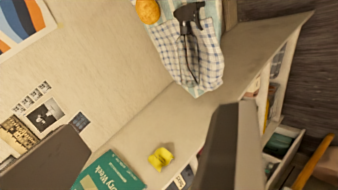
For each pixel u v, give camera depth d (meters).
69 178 0.073
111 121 0.798
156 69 0.848
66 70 0.614
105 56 0.680
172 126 0.694
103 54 0.673
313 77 0.987
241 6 1.020
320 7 0.805
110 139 0.813
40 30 0.517
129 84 0.788
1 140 0.559
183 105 0.754
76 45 0.604
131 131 0.787
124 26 0.681
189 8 0.411
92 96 0.706
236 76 0.726
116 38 0.680
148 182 0.558
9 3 0.453
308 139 1.267
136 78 0.799
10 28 0.474
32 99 0.577
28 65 0.538
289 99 1.172
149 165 0.607
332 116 1.058
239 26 1.050
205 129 0.606
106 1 0.607
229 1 0.982
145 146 0.683
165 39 0.603
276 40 0.775
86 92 0.686
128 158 0.677
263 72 0.805
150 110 0.836
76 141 0.078
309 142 1.278
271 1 0.900
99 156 0.760
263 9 0.947
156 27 0.593
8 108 0.543
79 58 0.626
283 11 0.892
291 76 1.066
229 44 0.944
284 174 1.366
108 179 0.633
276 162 1.188
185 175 0.662
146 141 0.700
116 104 0.784
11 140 0.576
